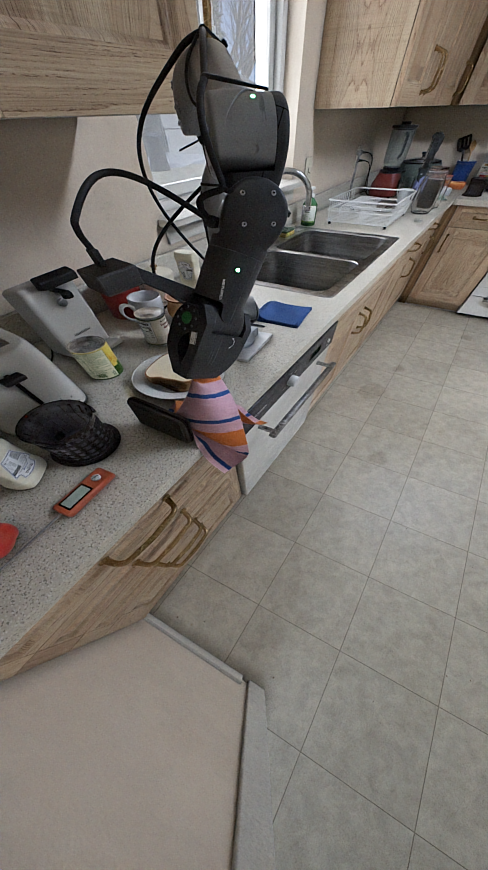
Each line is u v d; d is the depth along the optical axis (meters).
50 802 0.315
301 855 0.692
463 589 1.066
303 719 0.846
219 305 0.349
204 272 0.325
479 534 1.201
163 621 1.014
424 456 1.472
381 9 0.940
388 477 1.393
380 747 0.806
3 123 0.528
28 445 0.523
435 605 1.033
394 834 0.710
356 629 0.989
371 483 1.372
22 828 0.281
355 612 1.023
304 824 0.722
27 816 0.293
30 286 0.546
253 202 0.274
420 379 1.887
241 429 0.505
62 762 0.364
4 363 0.427
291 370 0.750
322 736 0.822
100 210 0.737
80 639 0.583
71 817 0.311
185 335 0.361
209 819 0.391
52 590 0.363
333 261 1.153
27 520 0.426
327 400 1.766
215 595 1.066
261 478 1.401
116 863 0.292
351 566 1.125
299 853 0.694
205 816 0.392
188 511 0.732
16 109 0.322
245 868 0.341
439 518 1.250
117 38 0.361
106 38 0.352
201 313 0.330
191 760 0.476
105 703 0.503
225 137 0.245
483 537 1.192
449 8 1.047
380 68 1.039
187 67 0.303
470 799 0.743
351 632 0.984
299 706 0.864
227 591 1.074
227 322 0.355
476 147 1.984
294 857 0.690
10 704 0.406
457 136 1.980
